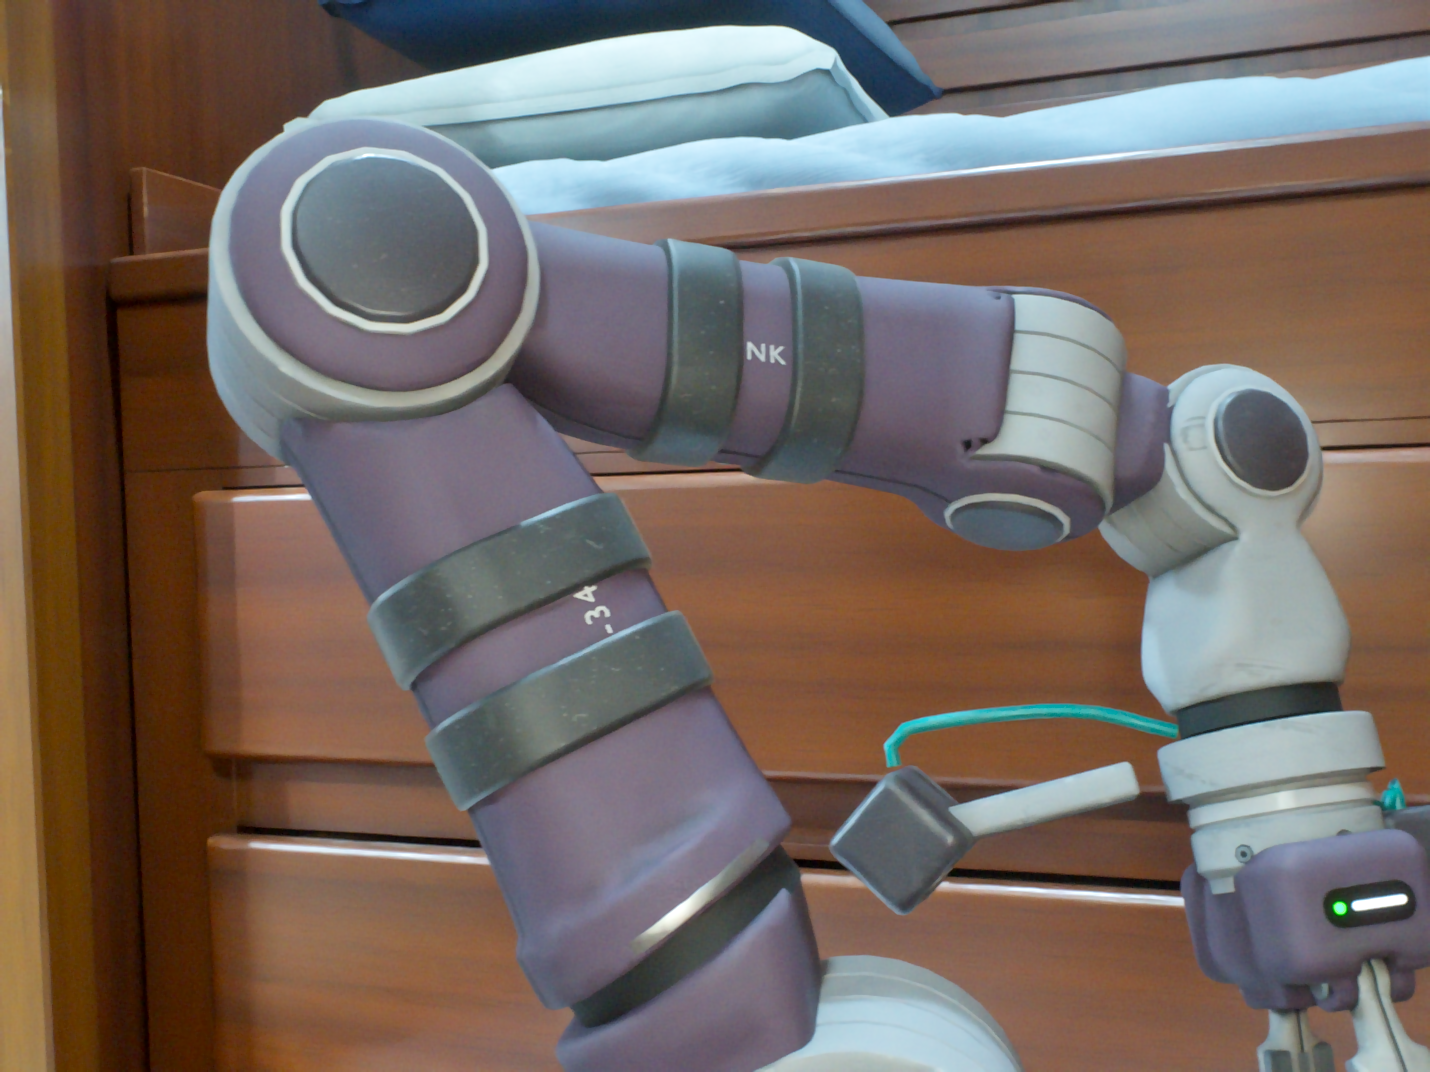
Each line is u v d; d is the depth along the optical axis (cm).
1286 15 136.4
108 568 92.7
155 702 94.0
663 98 92.6
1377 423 68.8
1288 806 30.4
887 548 75.0
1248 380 32.7
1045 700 72.6
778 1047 24.9
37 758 83.2
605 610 26.6
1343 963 28.7
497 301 26.8
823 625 76.4
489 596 25.8
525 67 96.9
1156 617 33.7
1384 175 67.4
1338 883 29.1
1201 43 139.1
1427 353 67.9
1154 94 76.8
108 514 92.8
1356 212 68.6
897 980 28.3
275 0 117.5
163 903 94.5
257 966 89.7
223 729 89.7
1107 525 34.5
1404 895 29.1
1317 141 68.2
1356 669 67.7
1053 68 143.8
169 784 93.9
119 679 93.7
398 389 26.0
